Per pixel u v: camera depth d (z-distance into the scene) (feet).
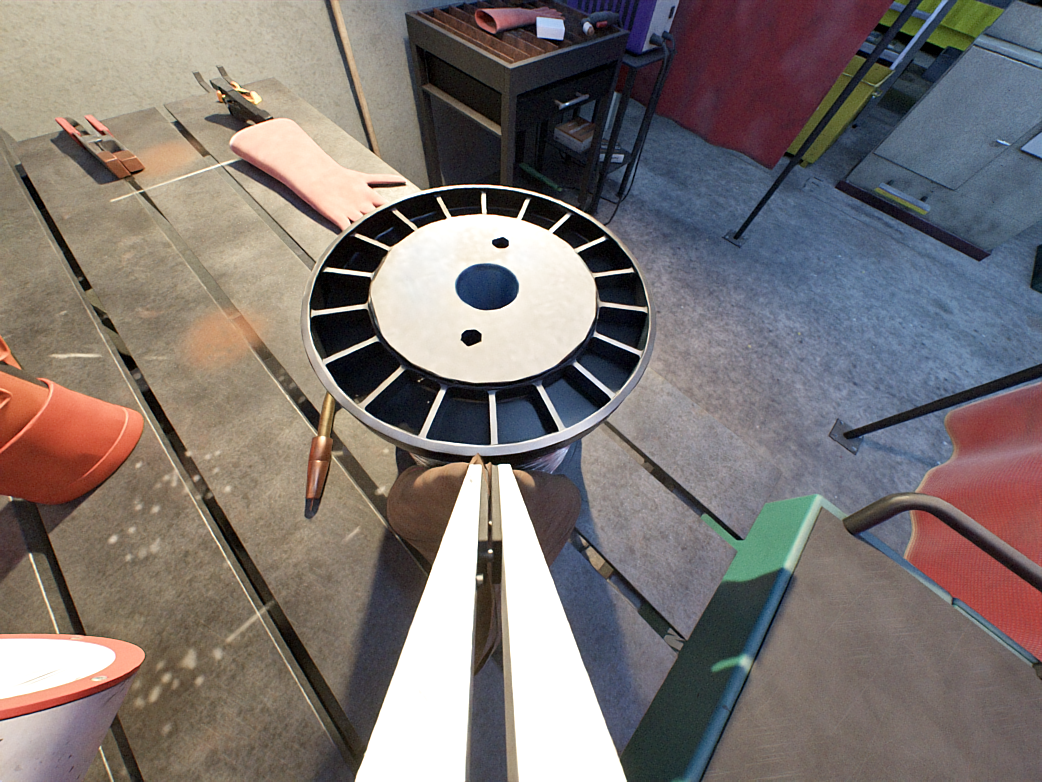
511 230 0.678
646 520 1.074
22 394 0.803
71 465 0.912
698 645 1.392
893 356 5.258
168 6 2.618
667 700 1.307
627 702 0.855
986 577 2.125
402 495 0.514
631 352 0.571
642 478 1.138
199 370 1.189
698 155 7.737
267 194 1.668
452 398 0.543
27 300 1.266
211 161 3.407
